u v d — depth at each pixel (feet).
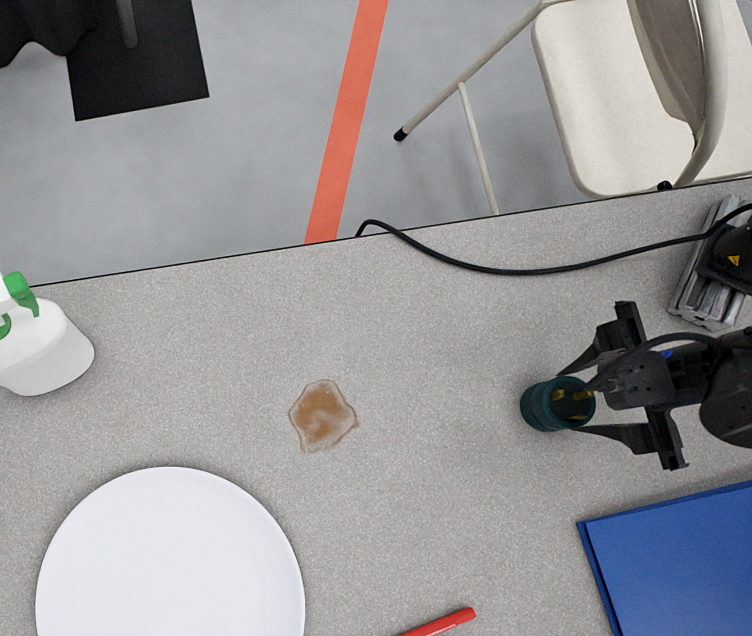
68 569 2.423
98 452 2.537
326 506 2.463
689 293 2.437
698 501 2.307
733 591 2.252
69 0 5.015
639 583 2.306
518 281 2.573
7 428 2.569
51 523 2.500
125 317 2.622
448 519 2.435
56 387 2.543
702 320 2.473
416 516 2.442
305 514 2.462
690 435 2.446
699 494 2.402
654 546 2.313
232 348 2.581
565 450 2.458
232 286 2.623
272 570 2.389
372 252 2.620
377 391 2.527
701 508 2.302
